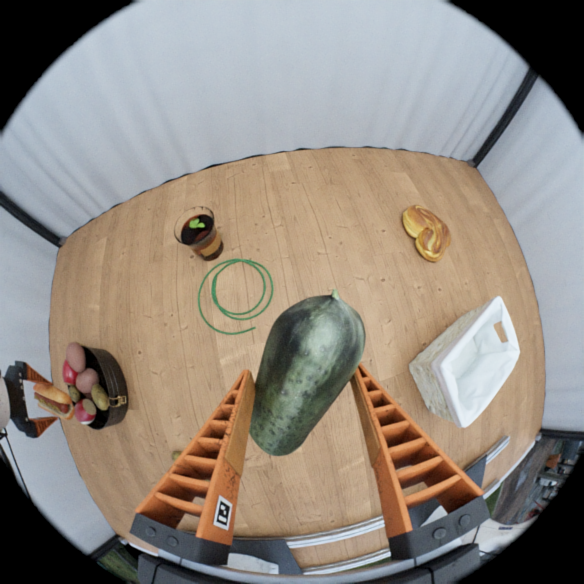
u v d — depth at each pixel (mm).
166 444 351
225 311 429
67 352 277
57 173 262
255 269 457
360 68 286
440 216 504
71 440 307
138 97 235
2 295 176
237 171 536
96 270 464
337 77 319
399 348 412
